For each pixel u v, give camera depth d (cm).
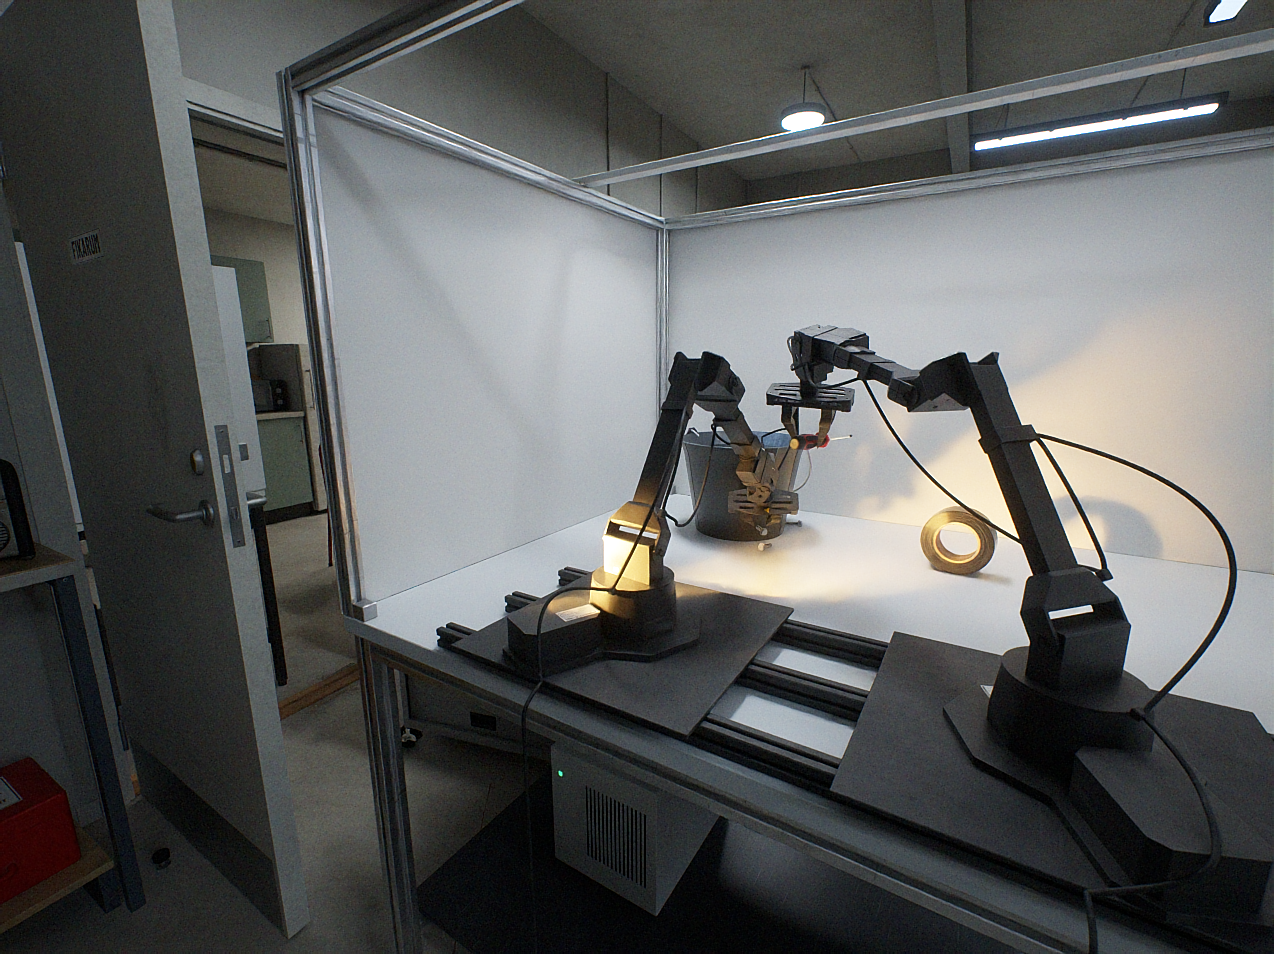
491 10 63.4
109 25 98.5
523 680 79.2
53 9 109.2
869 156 490.1
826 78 353.0
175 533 123.6
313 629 285.0
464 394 117.4
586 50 319.5
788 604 103.2
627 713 65.9
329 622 292.6
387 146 97.7
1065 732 53.6
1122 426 124.7
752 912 113.6
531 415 134.9
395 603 104.5
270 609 228.0
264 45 185.5
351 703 223.4
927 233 137.7
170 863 152.6
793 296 157.1
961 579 114.4
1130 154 114.8
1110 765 49.2
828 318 153.3
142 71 95.2
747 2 277.2
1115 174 118.2
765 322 162.5
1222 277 112.6
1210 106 325.8
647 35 305.0
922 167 482.6
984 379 64.6
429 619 98.0
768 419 167.1
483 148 111.1
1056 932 48.1
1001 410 63.6
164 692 146.6
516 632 76.0
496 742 183.9
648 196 401.1
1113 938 45.0
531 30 287.6
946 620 96.6
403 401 105.6
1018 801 52.4
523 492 135.5
